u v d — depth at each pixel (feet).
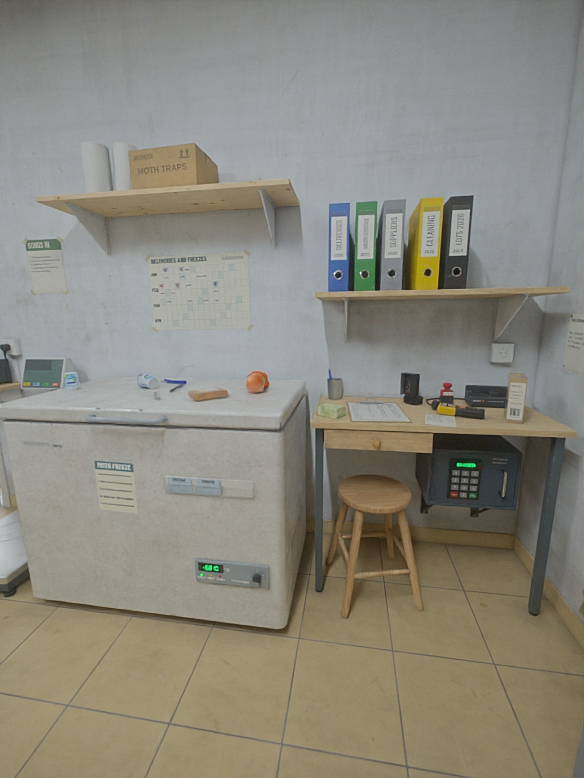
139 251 5.810
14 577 4.876
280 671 3.833
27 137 5.725
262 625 4.194
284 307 5.620
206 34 5.028
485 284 5.103
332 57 4.843
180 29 5.067
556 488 4.145
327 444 4.397
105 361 6.306
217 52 5.052
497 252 4.998
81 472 4.165
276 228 5.384
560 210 4.704
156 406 3.981
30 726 3.339
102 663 3.943
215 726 3.322
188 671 3.844
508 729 3.273
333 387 5.441
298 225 5.343
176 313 5.917
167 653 4.053
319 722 3.346
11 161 5.847
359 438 4.317
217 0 4.923
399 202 4.211
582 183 4.263
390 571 4.558
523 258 4.963
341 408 4.499
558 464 4.087
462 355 5.344
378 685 3.676
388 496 4.591
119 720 3.381
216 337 5.895
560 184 4.717
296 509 4.823
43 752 3.137
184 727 3.317
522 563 5.461
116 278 5.965
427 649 4.068
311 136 5.076
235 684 3.702
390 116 4.874
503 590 4.929
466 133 4.775
